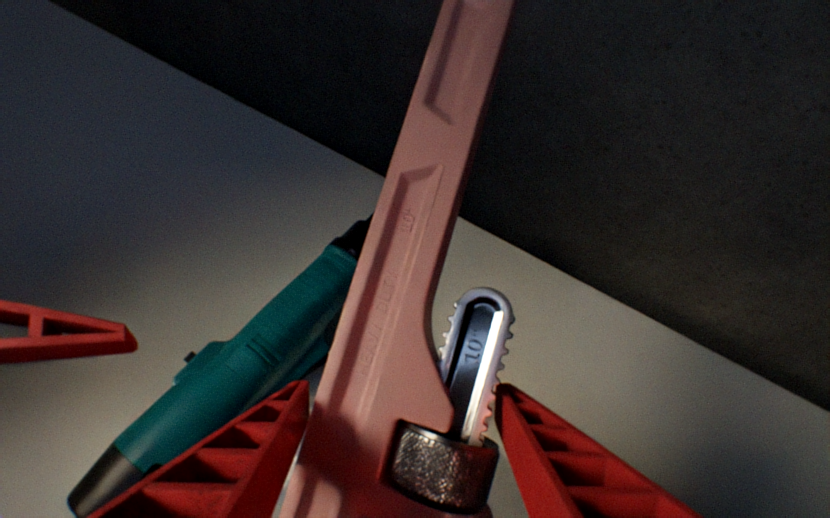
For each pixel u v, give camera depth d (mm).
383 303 143
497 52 151
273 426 116
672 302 552
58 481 298
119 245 374
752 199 401
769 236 419
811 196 373
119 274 363
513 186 544
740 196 404
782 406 343
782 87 326
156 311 351
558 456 104
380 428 135
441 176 145
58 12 489
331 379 139
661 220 469
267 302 359
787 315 477
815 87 316
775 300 470
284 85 624
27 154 408
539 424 119
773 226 410
